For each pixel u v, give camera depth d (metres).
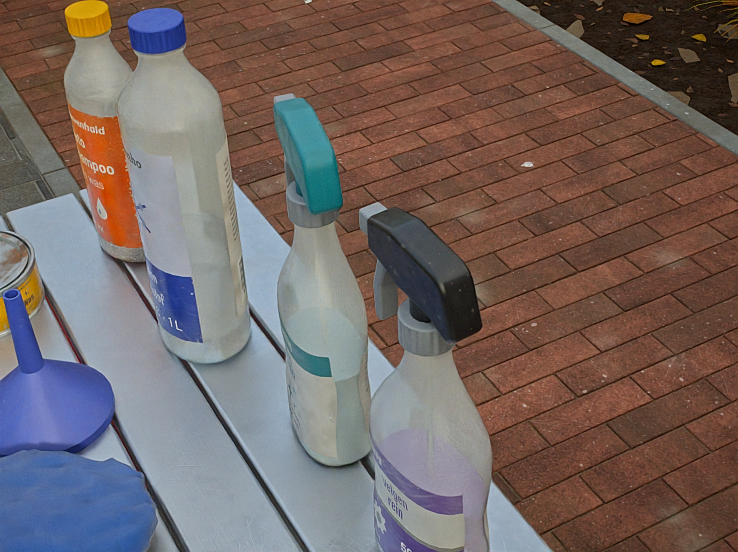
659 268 2.239
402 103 2.787
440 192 2.472
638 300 2.158
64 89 2.911
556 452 1.860
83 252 1.106
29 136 2.728
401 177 2.525
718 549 1.694
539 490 1.800
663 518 1.746
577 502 1.776
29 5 3.325
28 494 0.808
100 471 0.836
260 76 2.923
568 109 2.734
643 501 1.773
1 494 0.809
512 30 3.076
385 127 2.698
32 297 1.023
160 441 0.901
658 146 2.590
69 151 2.668
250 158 2.613
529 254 2.285
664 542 1.709
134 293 1.052
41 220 1.152
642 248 2.287
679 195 2.429
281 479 0.865
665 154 2.559
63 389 0.899
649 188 2.455
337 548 0.811
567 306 2.154
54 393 0.894
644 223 2.359
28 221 1.151
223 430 0.909
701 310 2.133
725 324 2.094
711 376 1.988
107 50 3.075
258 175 2.553
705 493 1.779
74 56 3.054
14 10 3.306
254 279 1.062
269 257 1.088
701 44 2.974
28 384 0.890
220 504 0.848
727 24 3.065
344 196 2.476
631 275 2.219
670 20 3.090
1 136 2.734
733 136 2.606
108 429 0.914
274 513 0.839
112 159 1.016
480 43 3.023
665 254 2.267
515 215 2.393
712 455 1.841
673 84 2.814
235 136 2.693
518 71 2.893
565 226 2.356
